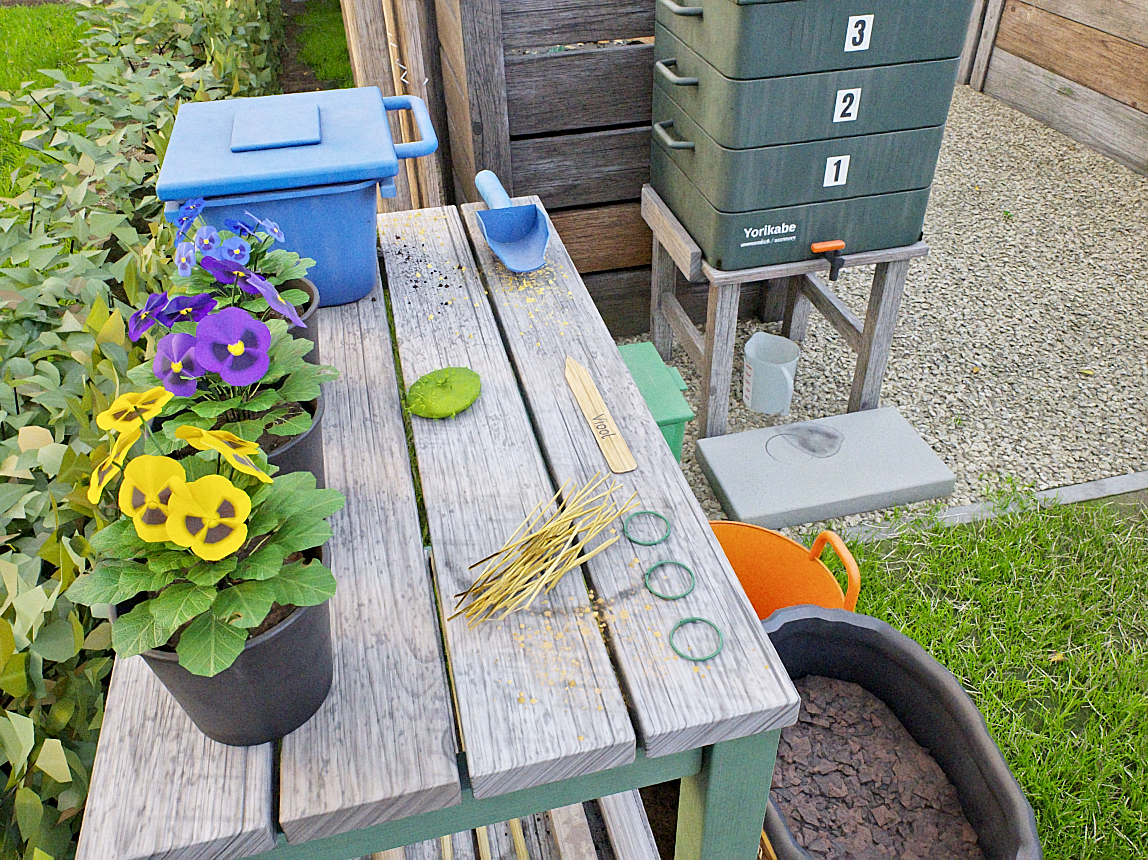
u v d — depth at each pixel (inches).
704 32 58.45
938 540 65.22
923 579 62.63
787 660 42.35
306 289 25.85
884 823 37.42
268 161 27.72
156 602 14.95
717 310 66.12
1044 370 82.52
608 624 20.12
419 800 17.24
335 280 30.48
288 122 29.85
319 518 16.57
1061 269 97.27
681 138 65.86
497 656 19.43
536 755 17.55
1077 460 72.57
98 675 33.51
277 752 18.52
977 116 133.91
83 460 35.41
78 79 152.05
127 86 85.10
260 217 28.21
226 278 20.59
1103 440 74.15
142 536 14.57
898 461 69.68
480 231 35.78
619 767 19.19
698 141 62.62
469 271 33.18
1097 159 119.94
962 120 132.84
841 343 86.47
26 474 41.38
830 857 36.14
